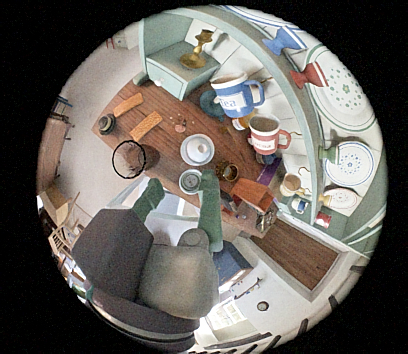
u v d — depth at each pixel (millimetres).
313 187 231
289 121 273
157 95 265
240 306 868
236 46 119
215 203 85
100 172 789
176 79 198
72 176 534
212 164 420
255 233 690
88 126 545
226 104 187
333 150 124
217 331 610
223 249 1544
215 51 161
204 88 322
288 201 564
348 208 217
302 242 1242
